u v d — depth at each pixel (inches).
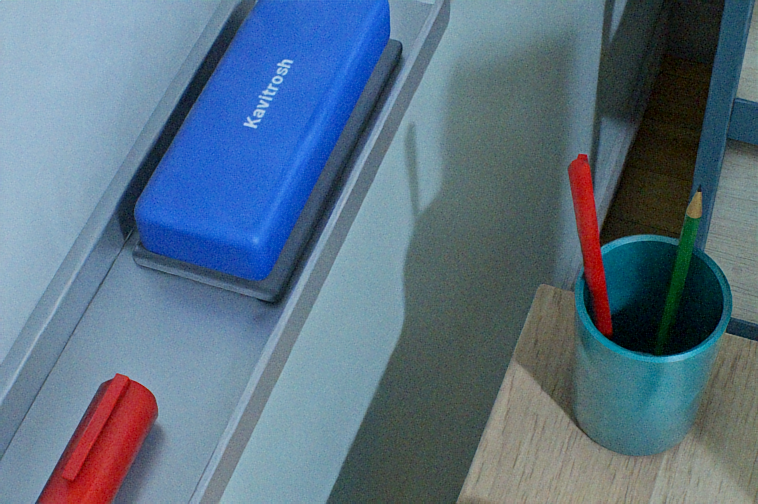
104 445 16.08
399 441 40.58
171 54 19.05
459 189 39.55
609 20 57.96
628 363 28.09
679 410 29.56
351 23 19.11
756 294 61.10
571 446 31.14
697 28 75.91
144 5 17.93
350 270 31.35
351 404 34.41
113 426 16.21
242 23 19.30
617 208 72.05
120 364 17.50
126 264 18.36
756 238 62.79
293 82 18.54
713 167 52.85
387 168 32.06
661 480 30.58
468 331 46.14
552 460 30.96
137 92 18.39
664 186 72.75
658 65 76.34
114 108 17.89
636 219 71.61
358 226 31.06
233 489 27.54
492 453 31.11
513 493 30.54
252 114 18.25
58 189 17.05
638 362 27.95
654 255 29.85
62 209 17.27
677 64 77.53
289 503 31.50
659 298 30.79
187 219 17.35
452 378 45.63
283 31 19.07
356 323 32.95
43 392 17.30
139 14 17.86
